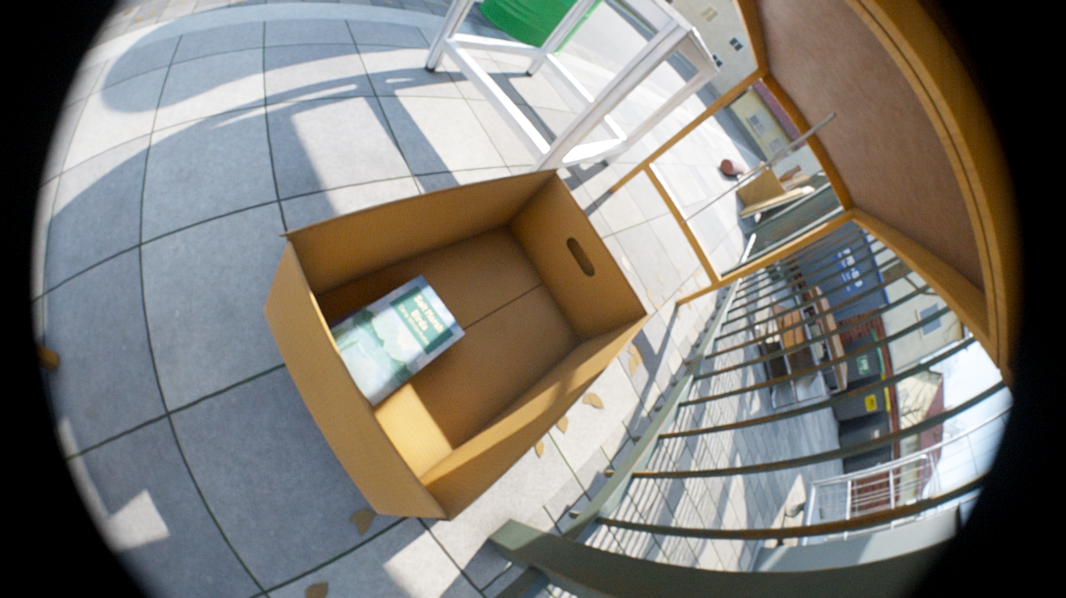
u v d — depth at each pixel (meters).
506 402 0.568
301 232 0.288
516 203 0.657
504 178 0.501
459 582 0.368
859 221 0.543
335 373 0.279
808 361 1.741
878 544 0.380
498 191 0.537
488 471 0.327
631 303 0.607
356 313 0.451
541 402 0.477
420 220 0.457
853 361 2.623
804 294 3.628
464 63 0.762
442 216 0.493
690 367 0.740
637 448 0.529
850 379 2.664
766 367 1.493
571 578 0.268
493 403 0.553
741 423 0.411
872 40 0.125
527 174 0.541
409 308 0.475
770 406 1.344
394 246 0.482
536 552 0.346
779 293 2.486
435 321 0.491
